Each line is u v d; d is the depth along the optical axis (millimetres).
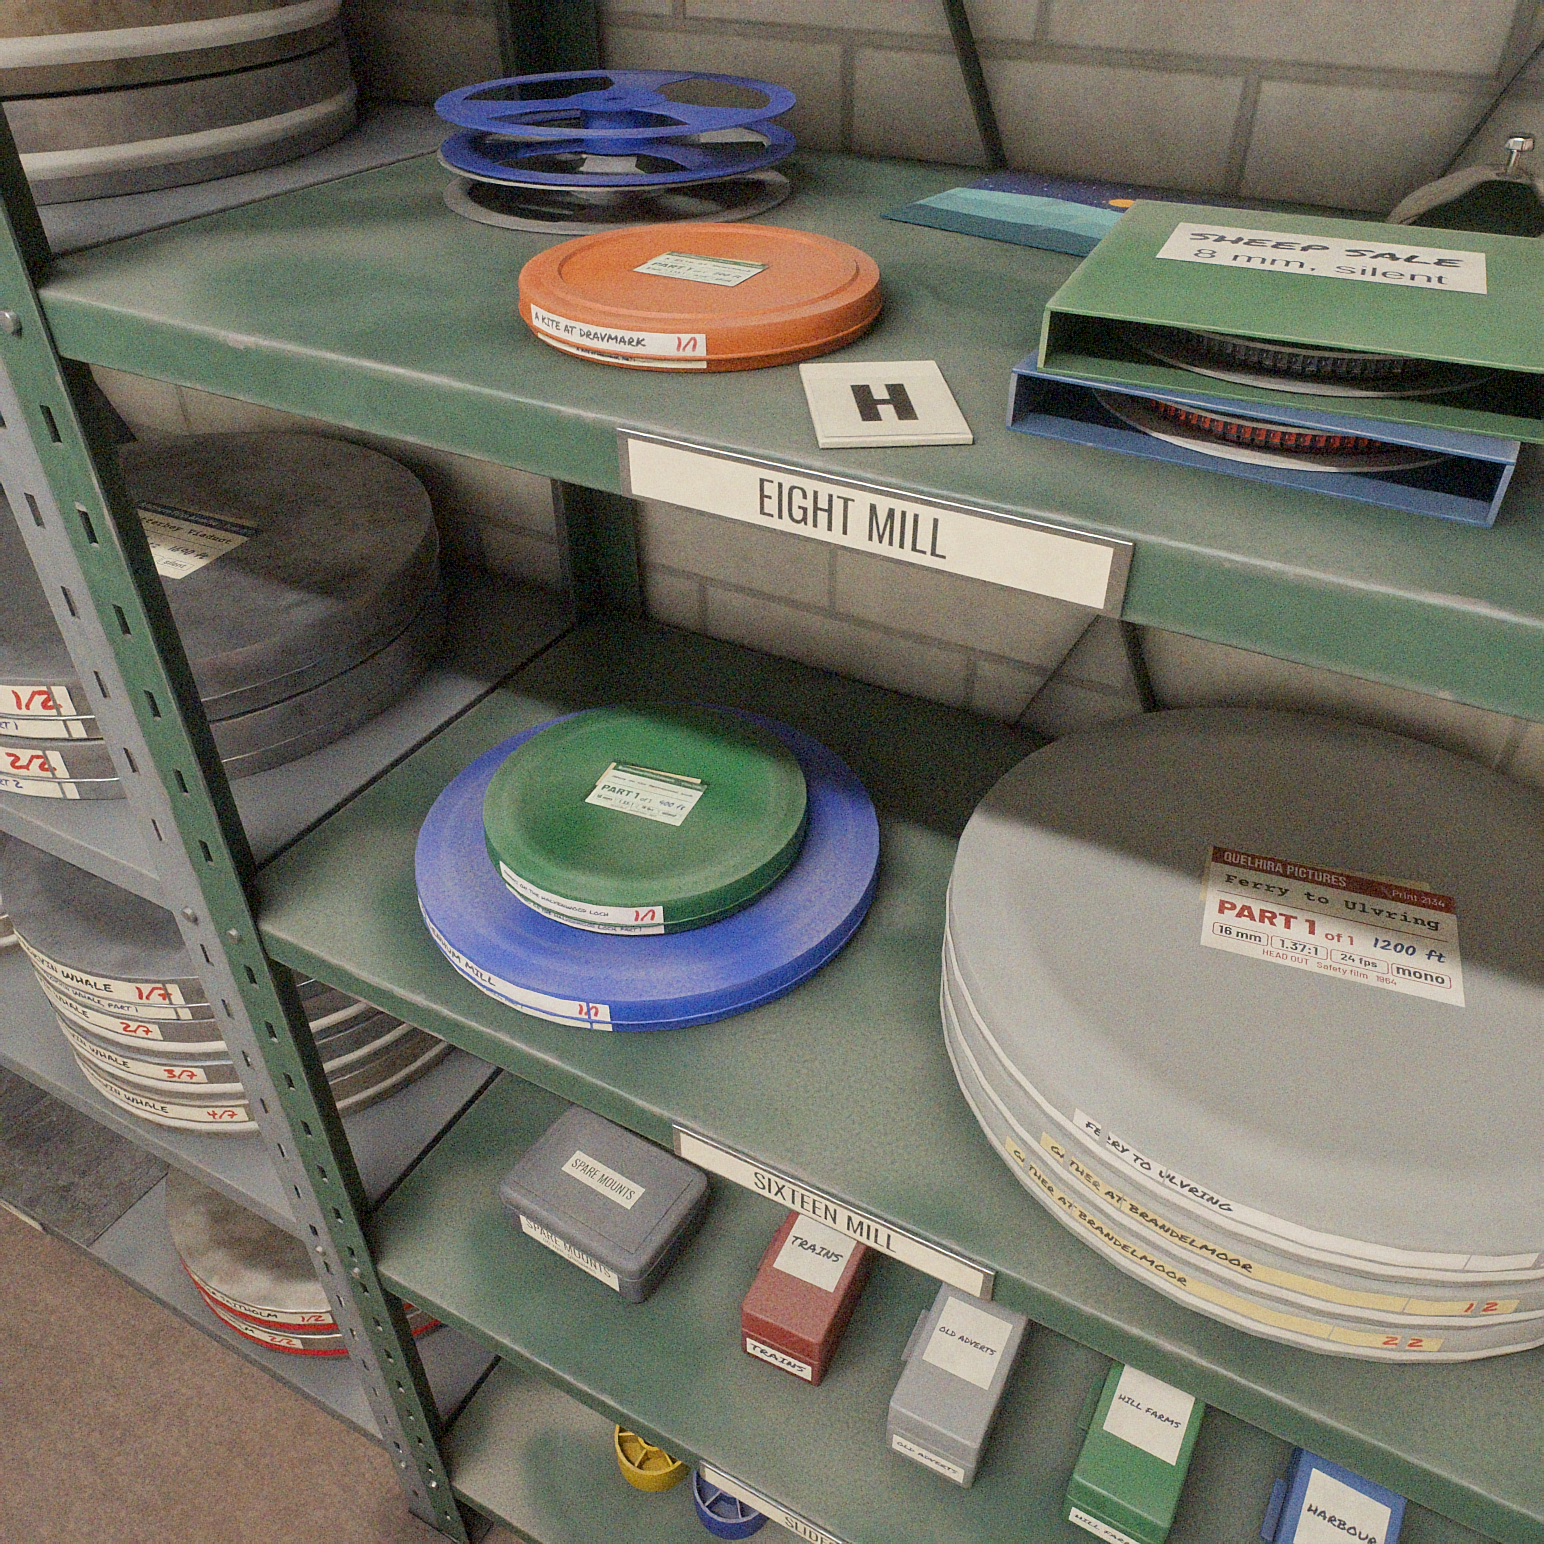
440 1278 947
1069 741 732
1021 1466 840
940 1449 814
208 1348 1419
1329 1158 504
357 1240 931
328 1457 1325
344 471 1008
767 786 749
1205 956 594
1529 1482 490
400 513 947
